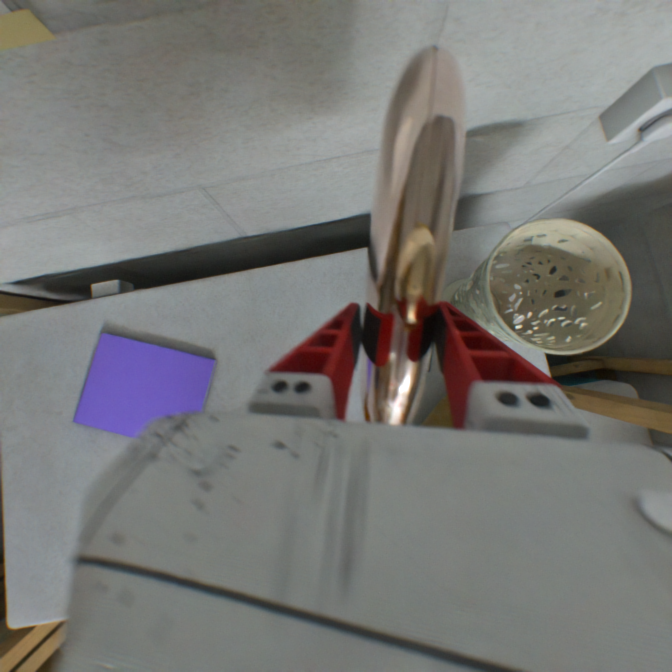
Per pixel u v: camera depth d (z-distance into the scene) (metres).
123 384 0.510
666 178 0.678
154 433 0.062
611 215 0.903
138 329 0.531
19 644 0.544
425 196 0.093
